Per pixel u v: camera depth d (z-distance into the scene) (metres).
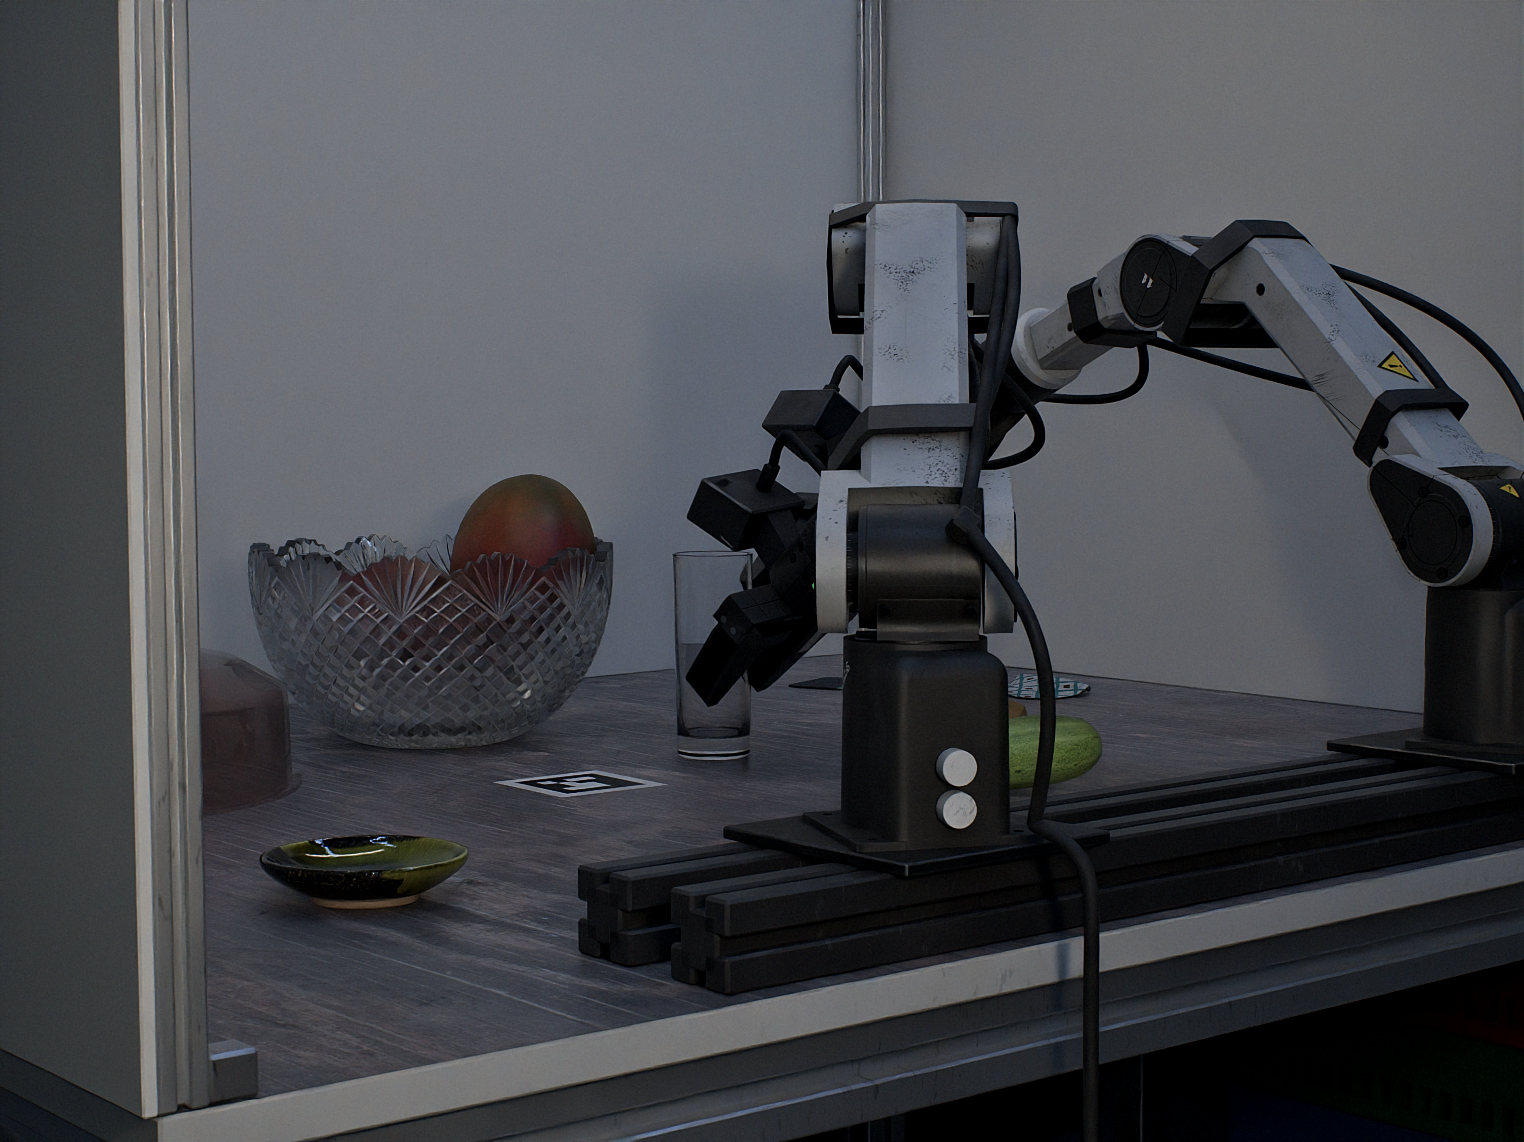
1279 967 1.312
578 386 2.238
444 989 1.087
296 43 2.048
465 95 2.150
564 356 2.227
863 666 1.181
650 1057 1.032
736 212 2.339
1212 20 2.109
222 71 2.009
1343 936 1.327
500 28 2.169
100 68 0.880
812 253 2.398
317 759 1.766
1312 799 1.324
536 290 2.205
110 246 0.880
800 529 1.832
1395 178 1.976
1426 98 1.950
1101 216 2.215
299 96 2.052
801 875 1.127
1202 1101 3.478
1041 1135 2.835
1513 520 1.453
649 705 2.059
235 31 2.014
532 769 1.716
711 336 2.328
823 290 2.409
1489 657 1.454
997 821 1.163
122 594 0.885
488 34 2.162
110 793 0.900
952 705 1.154
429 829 1.483
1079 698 2.092
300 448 2.069
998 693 1.160
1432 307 1.607
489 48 2.163
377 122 2.099
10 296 0.947
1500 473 1.513
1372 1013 2.450
